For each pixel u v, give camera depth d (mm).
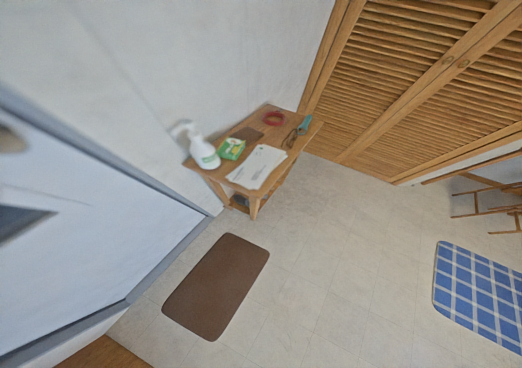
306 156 1609
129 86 258
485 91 713
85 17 184
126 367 683
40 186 288
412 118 941
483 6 540
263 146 532
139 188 482
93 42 200
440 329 916
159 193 573
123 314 825
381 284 1018
